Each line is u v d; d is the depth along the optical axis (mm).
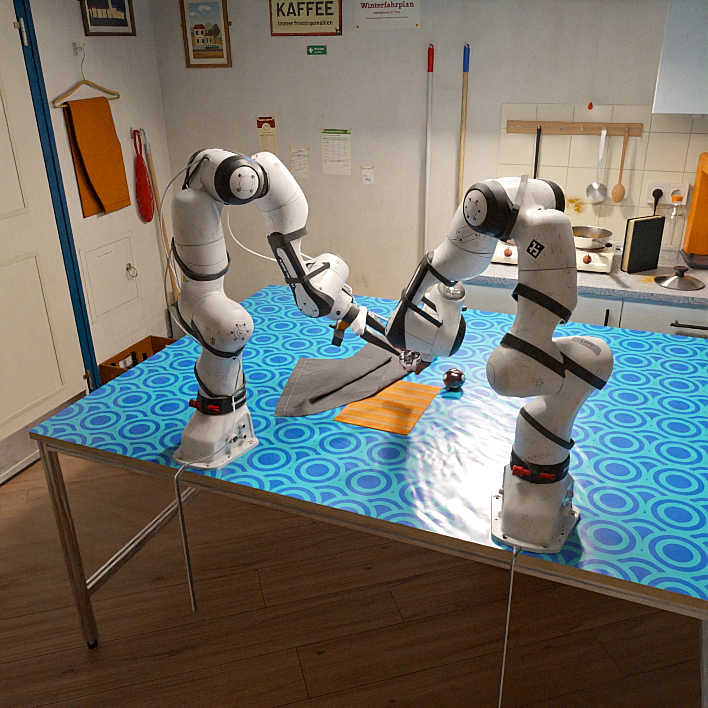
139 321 3669
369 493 1561
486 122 3016
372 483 1596
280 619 2254
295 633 2200
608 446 1723
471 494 1551
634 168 2858
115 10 3189
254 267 3765
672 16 2348
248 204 3627
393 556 2520
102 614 2287
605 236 2786
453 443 1749
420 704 1957
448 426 1826
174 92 3539
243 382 1739
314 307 1734
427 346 1634
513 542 1387
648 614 2246
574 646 2134
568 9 2735
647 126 2781
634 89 2754
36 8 2800
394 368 2133
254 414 1903
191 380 2103
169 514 2423
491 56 2907
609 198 2939
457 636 2177
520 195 1319
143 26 3383
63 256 3102
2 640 2194
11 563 2521
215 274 1562
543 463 1400
